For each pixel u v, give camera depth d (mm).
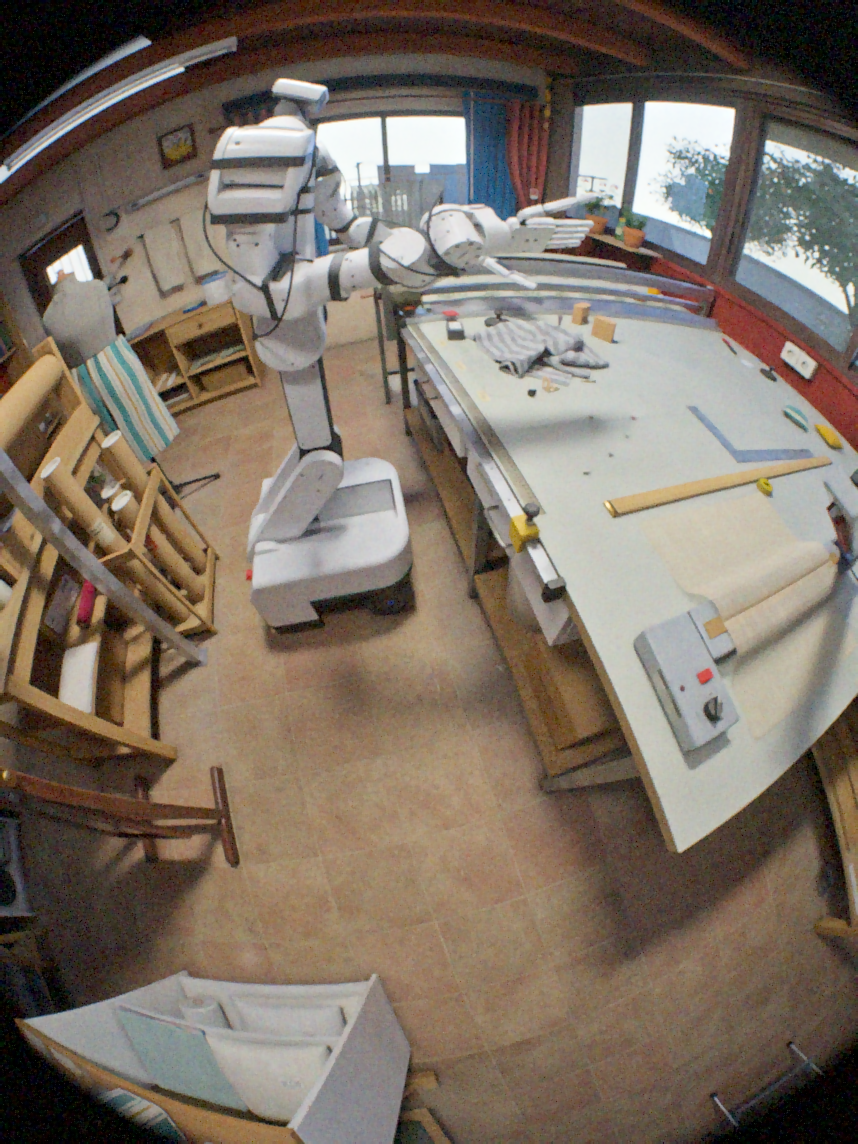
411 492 1843
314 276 493
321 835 1061
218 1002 591
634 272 1120
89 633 925
